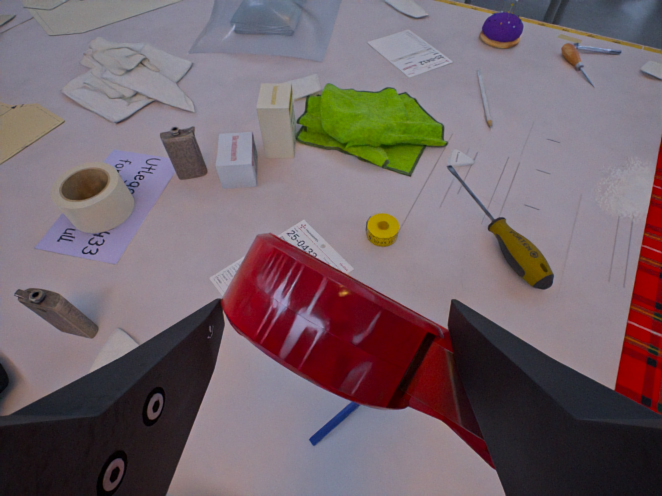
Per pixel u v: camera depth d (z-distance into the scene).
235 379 0.420
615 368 0.422
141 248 0.520
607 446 0.063
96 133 0.656
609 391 0.077
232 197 0.570
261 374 0.422
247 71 0.757
